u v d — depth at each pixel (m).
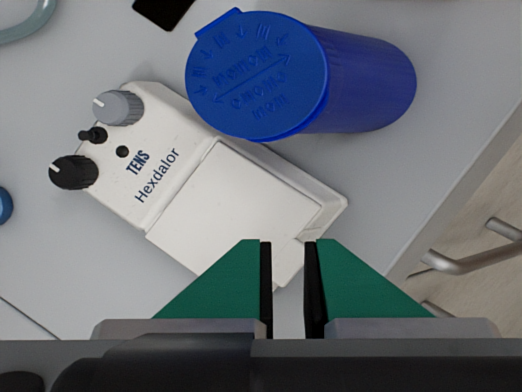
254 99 0.331
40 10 0.477
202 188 0.409
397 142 0.394
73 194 0.477
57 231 0.484
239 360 0.086
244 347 0.092
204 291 0.157
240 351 0.089
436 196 0.388
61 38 0.473
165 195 0.421
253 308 0.150
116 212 0.436
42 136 0.483
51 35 0.475
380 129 0.397
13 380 0.108
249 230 0.400
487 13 0.372
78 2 0.466
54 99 0.478
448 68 0.381
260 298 0.159
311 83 0.321
